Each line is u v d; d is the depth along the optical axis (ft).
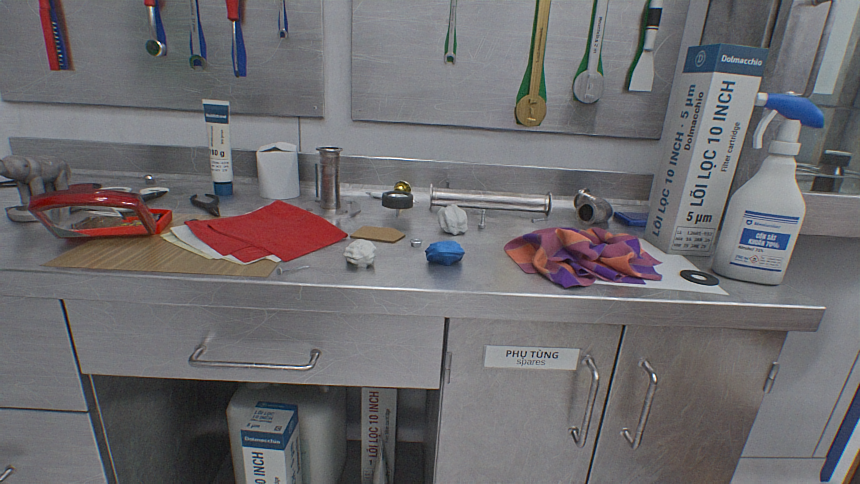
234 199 2.950
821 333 4.067
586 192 3.217
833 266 3.837
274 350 2.027
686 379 2.147
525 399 2.158
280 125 3.313
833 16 2.315
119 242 2.095
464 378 2.107
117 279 1.784
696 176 2.300
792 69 2.545
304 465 3.173
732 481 4.592
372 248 2.025
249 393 3.212
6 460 2.207
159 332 1.981
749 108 2.201
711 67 2.142
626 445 2.275
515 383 2.125
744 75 2.143
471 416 2.183
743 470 4.605
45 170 2.577
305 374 2.075
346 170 3.377
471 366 2.085
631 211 3.349
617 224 2.976
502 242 2.468
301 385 3.340
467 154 3.424
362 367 2.070
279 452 2.688
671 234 2.408
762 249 2.069
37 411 2.112
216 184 2.987
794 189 1.989
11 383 2.052
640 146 3.439
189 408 3.112
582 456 2.291
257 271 1.890
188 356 2.026
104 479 2.263
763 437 4.470
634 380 2.139
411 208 3.019
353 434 4.300
